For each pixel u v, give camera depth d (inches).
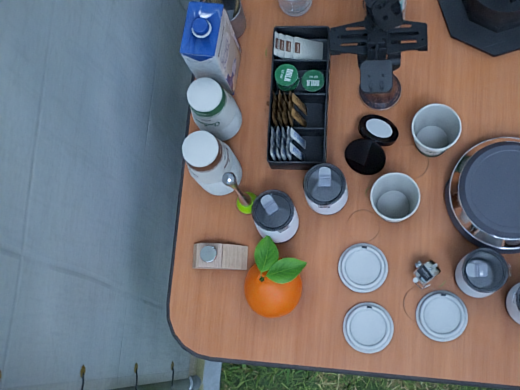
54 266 42.31
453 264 51.18
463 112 53.15
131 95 53.80
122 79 51.74
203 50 48.45
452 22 54.14
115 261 52.42
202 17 48.92
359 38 47.06
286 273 48.63
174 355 70.43
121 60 51.30
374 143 51.30
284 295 48.81
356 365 50.70
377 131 52.20
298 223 52.01
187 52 48.57
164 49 61.10
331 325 51.43
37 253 40.06
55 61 40.94
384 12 43.33
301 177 53.74
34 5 38.07
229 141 54.96
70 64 42.94
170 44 62.75
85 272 46.98
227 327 52.32
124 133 52.77
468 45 54.00
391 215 52.14
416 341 50.50
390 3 42.80
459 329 49.70
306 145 53.99
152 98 58.79
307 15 56.11
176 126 66.24
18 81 36.94
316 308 51.79
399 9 44.43
